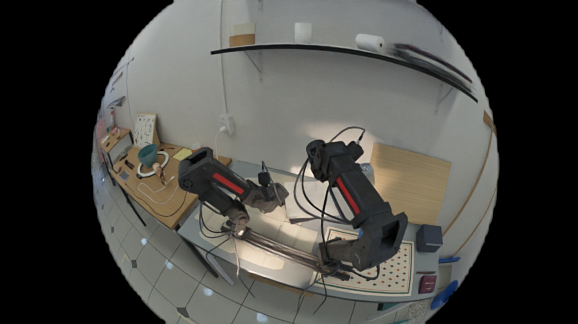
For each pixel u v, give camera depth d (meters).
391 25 0.497
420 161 0.748
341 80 0.718
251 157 1.129
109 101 1.583
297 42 0.554
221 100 0.960
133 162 1.142
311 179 1.044
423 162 0.744
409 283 0.537
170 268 1.230
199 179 0.474
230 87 0.896
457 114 0.578
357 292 0.550
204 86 0.937
